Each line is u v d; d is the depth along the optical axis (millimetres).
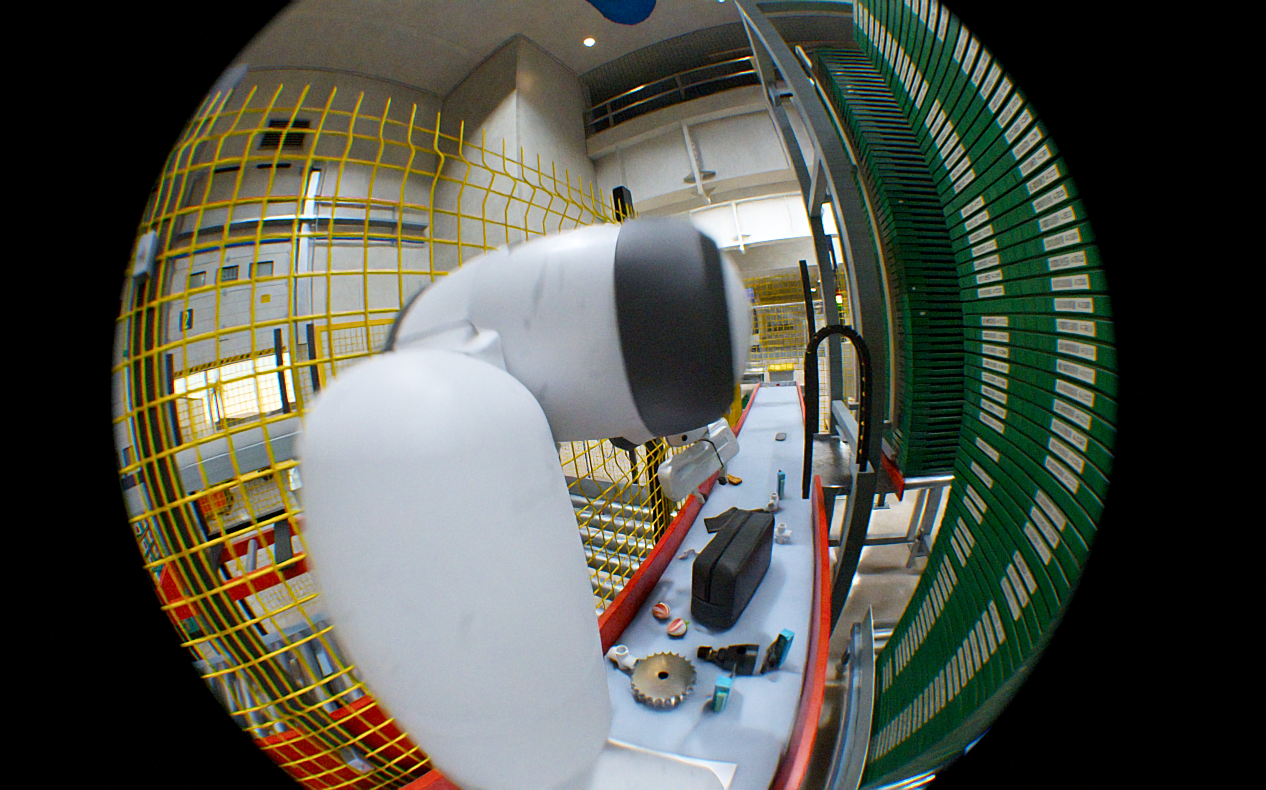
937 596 379
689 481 602
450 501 60
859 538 843
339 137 3327
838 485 1032
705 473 619
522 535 70
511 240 4766
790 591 608
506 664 56
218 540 92
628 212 874
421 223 5400
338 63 2096
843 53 523
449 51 3674
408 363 72
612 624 568
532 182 4805
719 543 626
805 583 617
